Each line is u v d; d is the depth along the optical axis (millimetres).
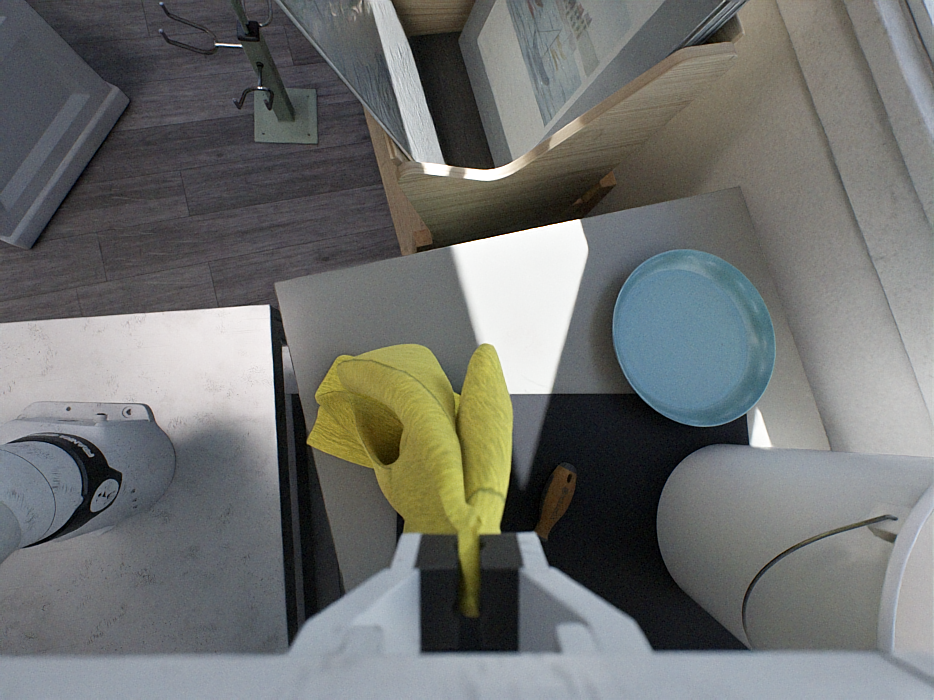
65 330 557
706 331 529
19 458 370
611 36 521
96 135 1130
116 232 1139
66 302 1095
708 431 517
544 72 636
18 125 973
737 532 363
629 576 475
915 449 499
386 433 423
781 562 313
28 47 923
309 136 1260
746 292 532
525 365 492
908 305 459
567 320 509
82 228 1126
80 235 1123
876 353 513
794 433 540
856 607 256
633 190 889
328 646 58
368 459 444
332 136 1278
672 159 759
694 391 514
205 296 1154
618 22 509
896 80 411
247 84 1256
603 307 519
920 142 405
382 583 74
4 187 999
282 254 1204
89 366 555
